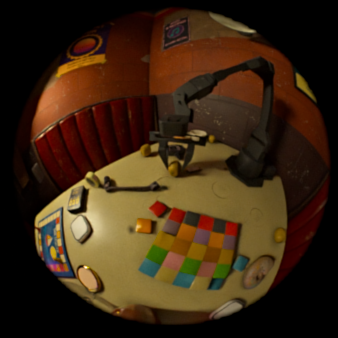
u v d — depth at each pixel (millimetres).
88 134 453
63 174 373
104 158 643
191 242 131
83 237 102
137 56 388
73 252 58
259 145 223
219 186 260
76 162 451
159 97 701
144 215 190
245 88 257
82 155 474
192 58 313
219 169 324
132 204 210
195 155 395
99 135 533
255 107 278
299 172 155
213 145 489
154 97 703
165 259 104
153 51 391
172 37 207
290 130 159
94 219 156
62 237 66
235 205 203
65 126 282
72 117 300
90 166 562
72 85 198
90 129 450
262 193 219
